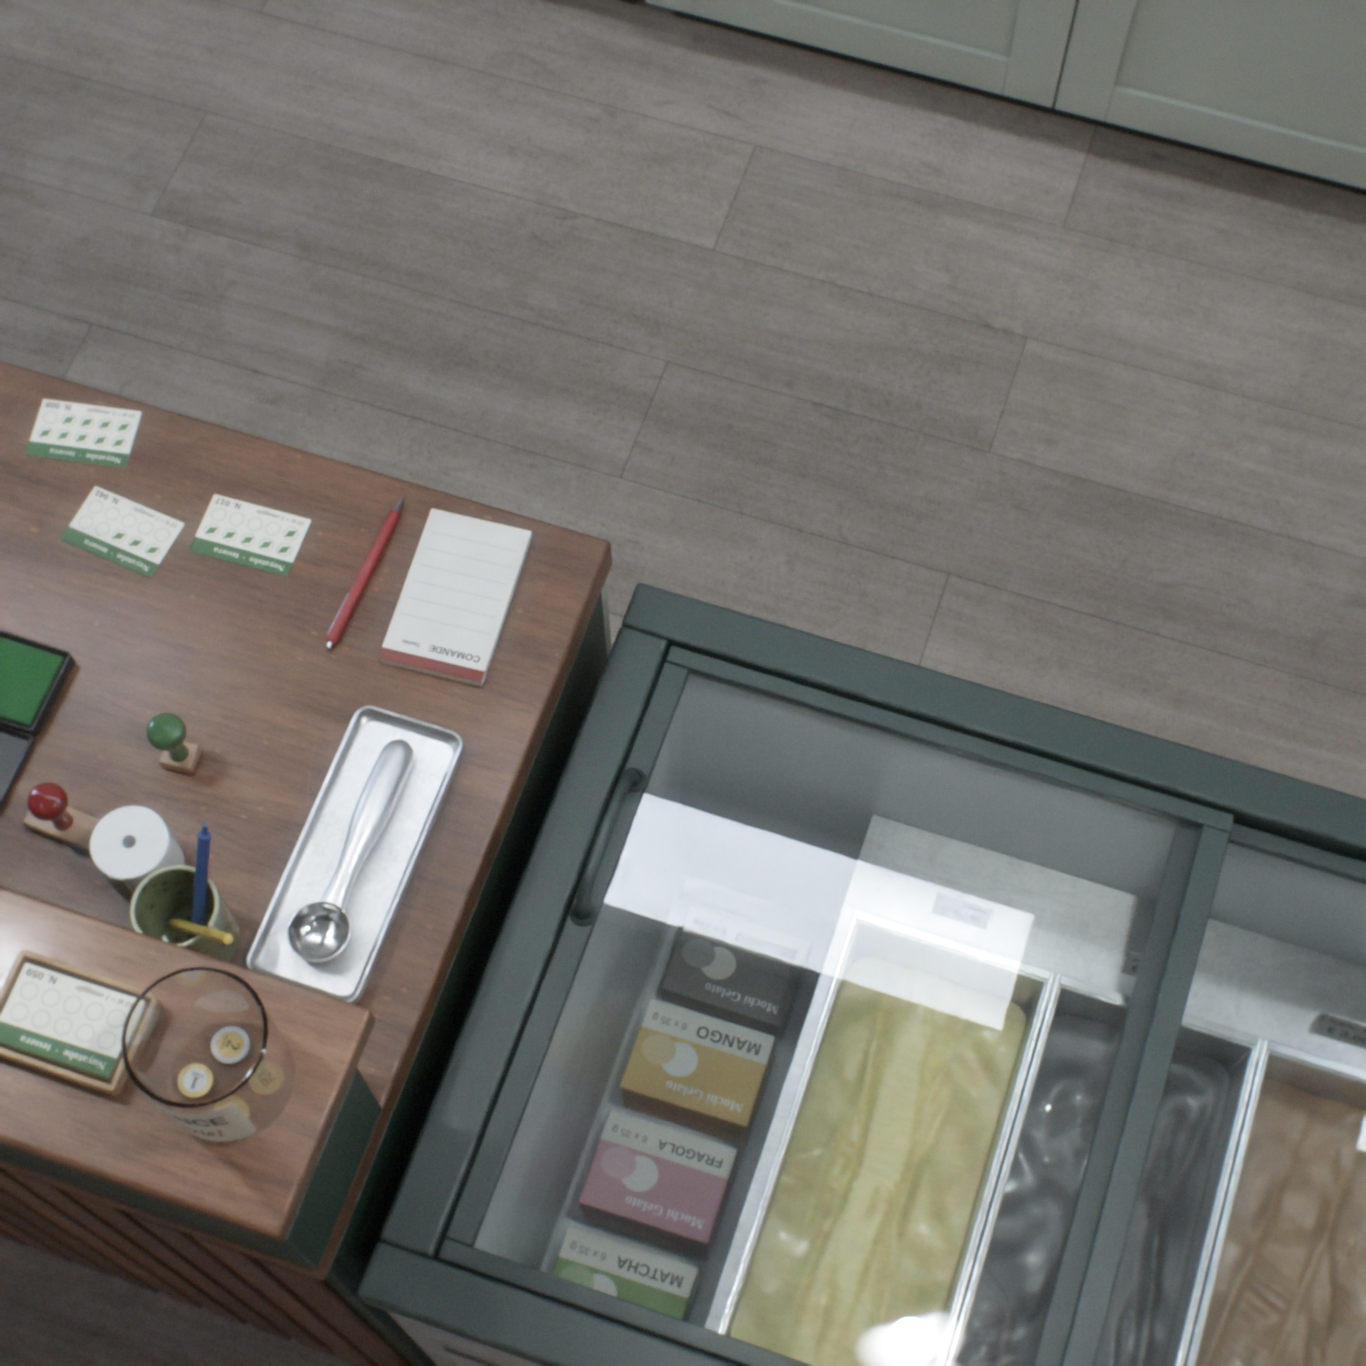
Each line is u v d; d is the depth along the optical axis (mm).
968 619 2764
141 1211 1558
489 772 1694
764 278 2981
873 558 2801
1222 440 2870
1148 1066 1661
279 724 1712
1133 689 2722
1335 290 2966
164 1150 1424
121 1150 1424
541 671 1729
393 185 3050
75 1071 1442
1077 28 2828
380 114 3101
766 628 1810
